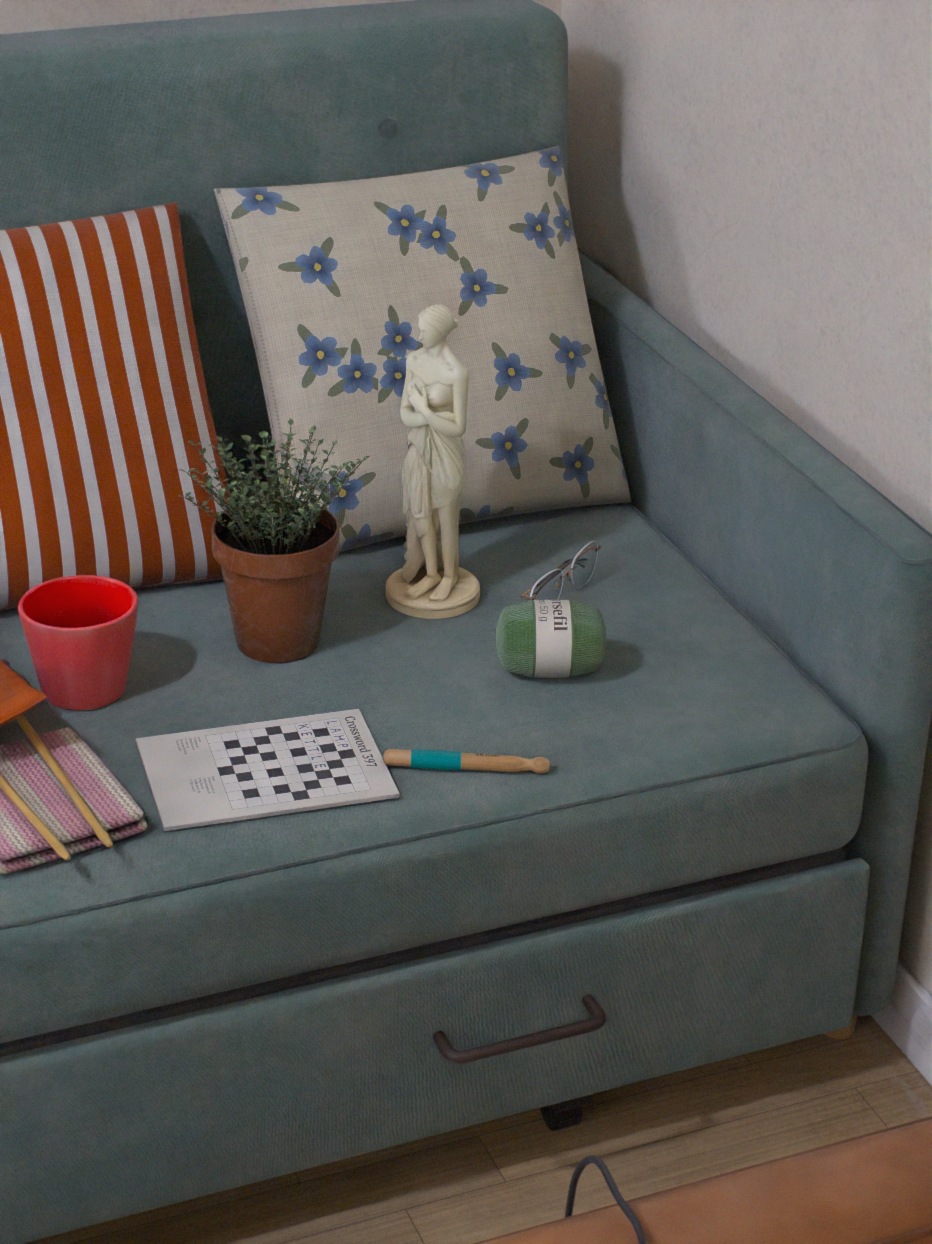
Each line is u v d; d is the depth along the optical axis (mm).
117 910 2009
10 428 2343
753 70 2469
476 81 2593
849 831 2291
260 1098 2155
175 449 2408
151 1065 2089
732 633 2405
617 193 2819
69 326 2381
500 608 2434
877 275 2311
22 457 2343
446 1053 2176
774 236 2486
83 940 1999
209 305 2576
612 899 2215
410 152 2595
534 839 2139
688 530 2587
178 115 2480
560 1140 2379
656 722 2253
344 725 2221
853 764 2252
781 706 2286
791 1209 1447
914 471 2309
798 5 2363
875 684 2273
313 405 2469
